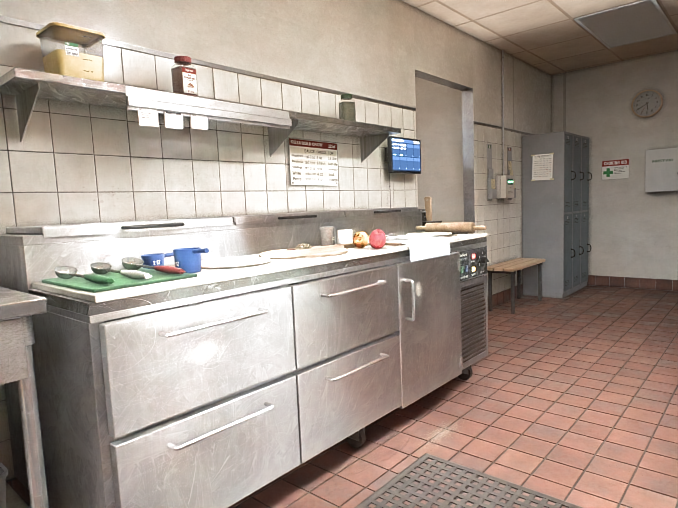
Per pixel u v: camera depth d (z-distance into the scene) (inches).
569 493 73.49
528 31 177.36
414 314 89.22
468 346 114.27
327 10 121.91
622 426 93.65
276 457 67.48
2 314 47.20
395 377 88.53
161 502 54.77
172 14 90.98
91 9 80.33
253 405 64.13
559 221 210.44
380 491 75.33
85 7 79.64
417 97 203.73
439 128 198.59
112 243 68.47
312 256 76.14
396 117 145.56
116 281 55.73
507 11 157.55
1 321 47.85
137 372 52.15
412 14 149.99
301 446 71.09
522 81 216.02
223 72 99.72
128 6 84.84
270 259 72.96
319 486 77.75
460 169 194.42
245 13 103.32
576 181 221.03
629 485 74.93
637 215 224.89
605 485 74.90
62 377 56.17
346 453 87.82
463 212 195.47
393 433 94.55
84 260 65.76
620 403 103.90
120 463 51.12
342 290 76.72
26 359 50.07
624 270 230.64
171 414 55.31
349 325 78.29
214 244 80.98
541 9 157.18
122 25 84.17
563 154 206.65
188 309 56.46
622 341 147.39
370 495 74.65
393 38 143.07
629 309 188.30
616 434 90.62
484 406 105.15
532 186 216.35
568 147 210.87
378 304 83.93
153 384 53.55
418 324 93.76
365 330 81.46
